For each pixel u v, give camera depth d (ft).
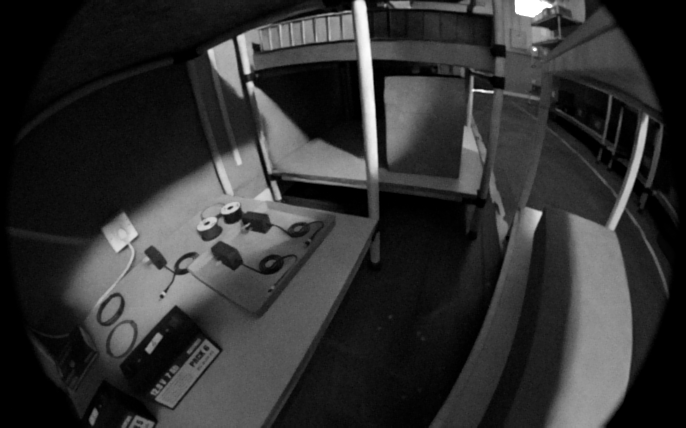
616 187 2.895
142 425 0.557
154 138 1.790
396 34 1.842
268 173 3.260
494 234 2.495
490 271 2.075
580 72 0.416
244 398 0.862
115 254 1.553
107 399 0.474
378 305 1.981
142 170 1.742
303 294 1.387
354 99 5.983
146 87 1.547
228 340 1.137
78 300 1.136
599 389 0.390
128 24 0.578
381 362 1.547
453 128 2.186
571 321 0.743
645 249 1.492
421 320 1.794
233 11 1.087
